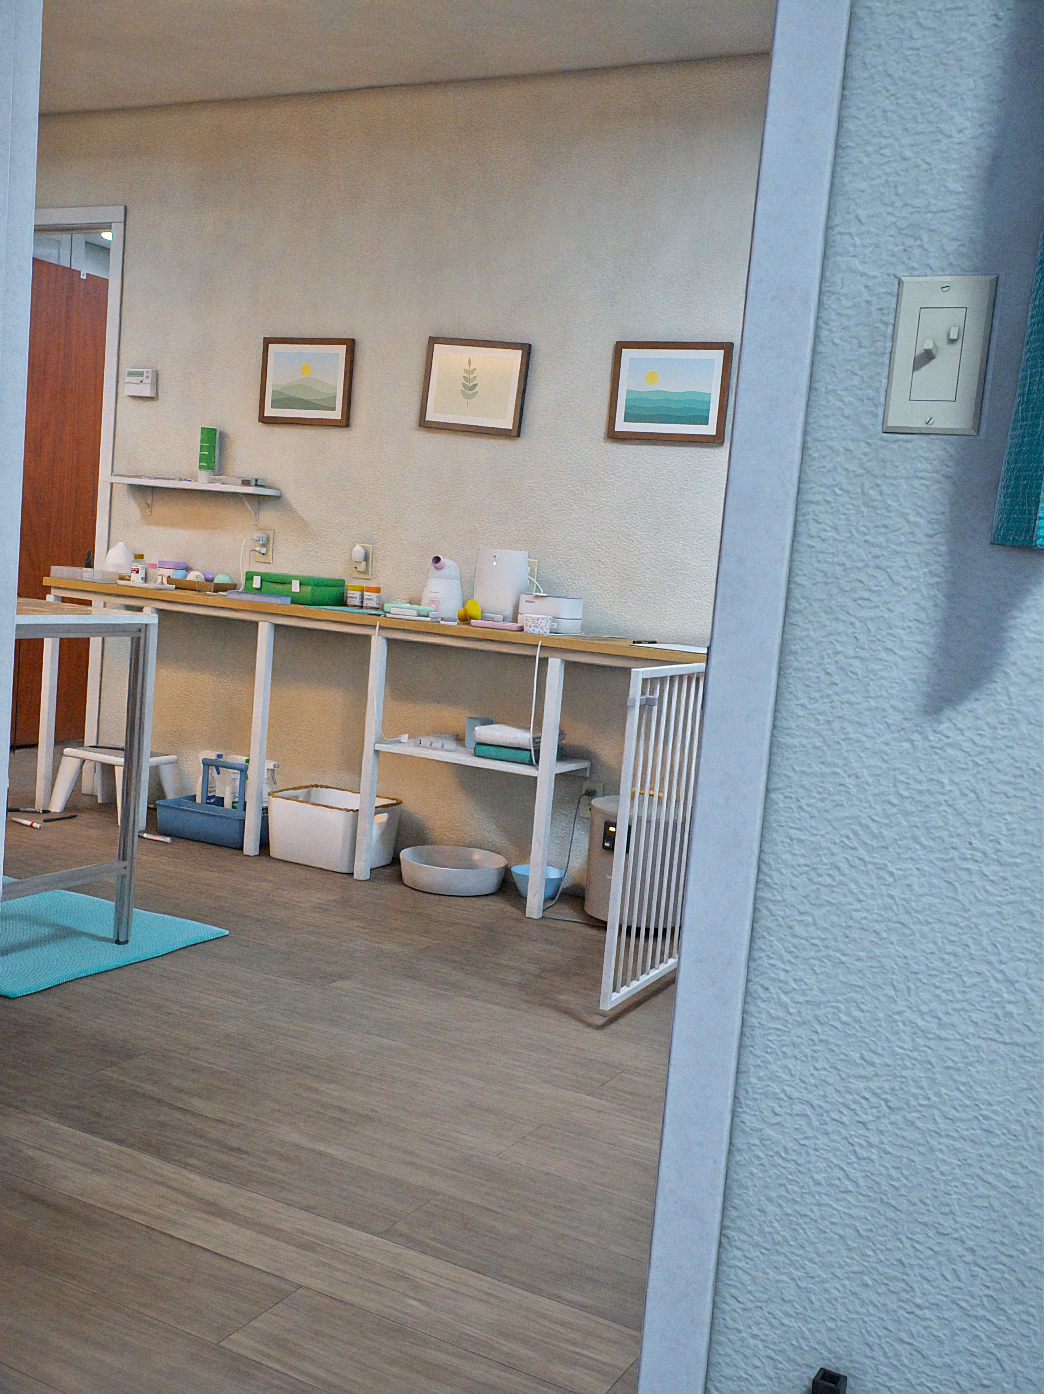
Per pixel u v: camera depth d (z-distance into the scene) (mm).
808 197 1107
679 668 3297
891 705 1108
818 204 1104
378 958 3574
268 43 4280
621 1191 2382
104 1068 2718
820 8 1096
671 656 3838
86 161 5198
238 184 4884
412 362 4595
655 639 4246
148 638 3411
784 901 1157
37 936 3497
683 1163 1197
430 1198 2296
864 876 1125
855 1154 1140
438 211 4521
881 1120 1129
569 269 4318
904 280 1083
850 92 1100
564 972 3592
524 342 4402
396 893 4245
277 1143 2451
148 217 5076
